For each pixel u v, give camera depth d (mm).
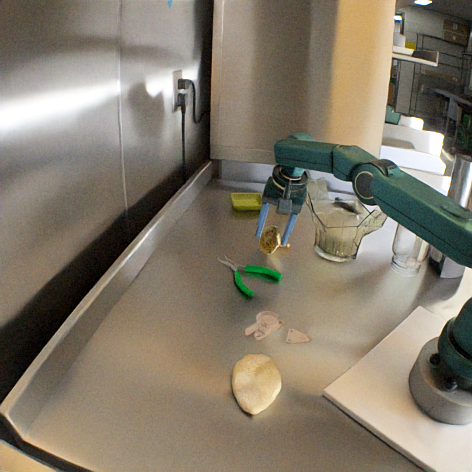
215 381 505
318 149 542
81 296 644
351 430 428
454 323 428
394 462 376
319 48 1003
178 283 711
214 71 1100
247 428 435
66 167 550
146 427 426
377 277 749
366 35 951
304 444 412
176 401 469
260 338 584
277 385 484
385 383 482
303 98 1086
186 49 986
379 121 1065
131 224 829
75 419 421
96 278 695
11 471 251
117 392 473
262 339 586
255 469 380
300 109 1104
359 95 1043
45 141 484
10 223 435
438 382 422
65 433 398
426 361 458
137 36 690
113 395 467
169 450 399
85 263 648
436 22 6463
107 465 367
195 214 979
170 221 885
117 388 479
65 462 361
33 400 404
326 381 508
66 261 585
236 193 1062
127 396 468
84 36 514
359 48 975
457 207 418
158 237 820
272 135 1161
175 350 556
